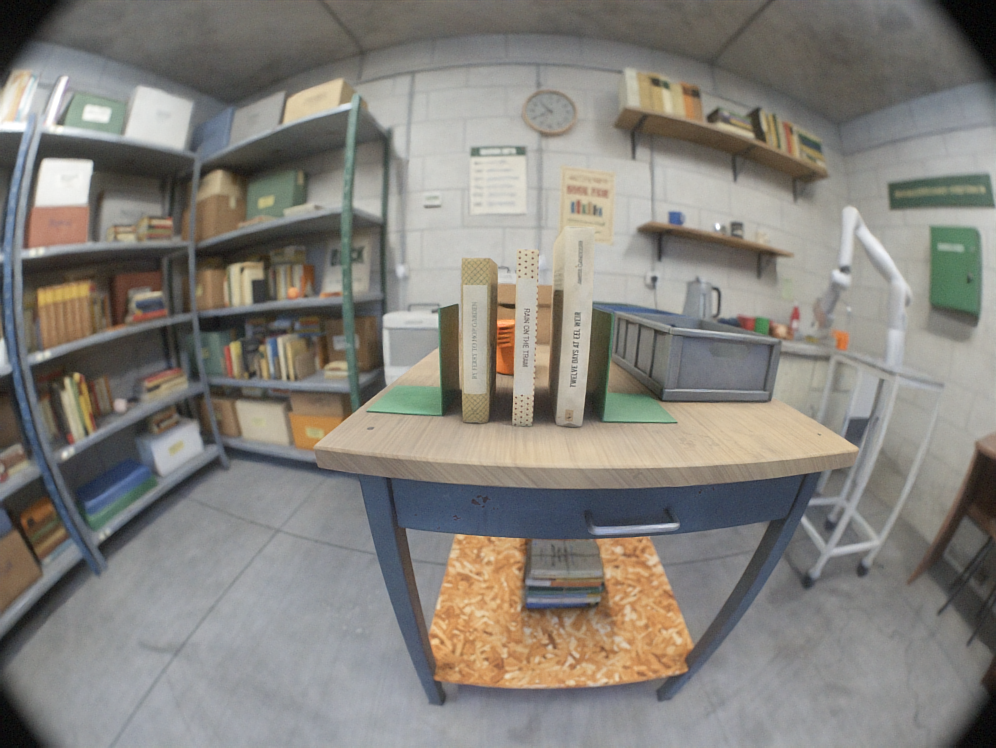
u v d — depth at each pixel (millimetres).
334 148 1492
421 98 1421
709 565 1069
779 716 373
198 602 722
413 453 331
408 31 1169
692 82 1237
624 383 590
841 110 899
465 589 828
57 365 603
